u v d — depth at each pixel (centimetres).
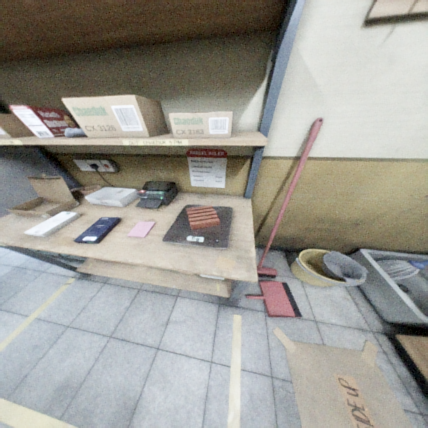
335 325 81.0
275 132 53.3
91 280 107.1
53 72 49.4
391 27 32.4
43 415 57.9
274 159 61.7
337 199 73.4
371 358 69.5
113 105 36.8
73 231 57.8
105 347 75.1
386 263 99.0
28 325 84.0
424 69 36.4
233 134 44.7
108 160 74.0
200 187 82.2
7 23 30.3
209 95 47.6
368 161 56.2
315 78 40.6
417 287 94.1
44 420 56.9
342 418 55.9
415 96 40.3
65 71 48.7
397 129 46.9
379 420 55.3
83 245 51.1
